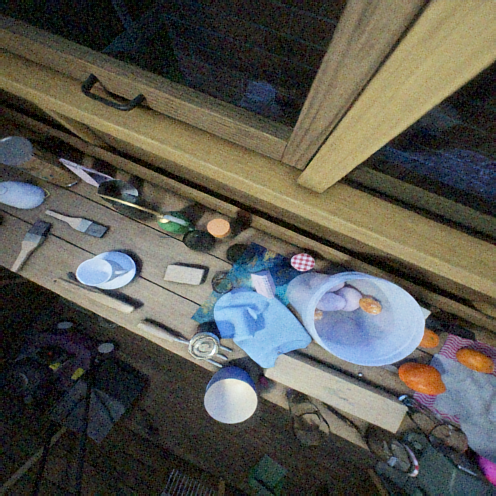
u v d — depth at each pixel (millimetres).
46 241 506
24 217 517
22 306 1151
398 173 1055
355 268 447
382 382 448
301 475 1156
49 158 445
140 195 525
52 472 894
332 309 366
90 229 497
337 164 152
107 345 1217
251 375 452
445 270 210
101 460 1008
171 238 506
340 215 205
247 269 491
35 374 945
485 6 57
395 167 1024
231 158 216
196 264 494
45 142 552
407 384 408
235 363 457
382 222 203
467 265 195
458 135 742
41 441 978
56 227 512
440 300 391
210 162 215
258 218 420
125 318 474
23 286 1060
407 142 860
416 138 825
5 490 777
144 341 1282
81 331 1295
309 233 465
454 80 76
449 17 62
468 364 421
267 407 1215
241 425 1200
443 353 456
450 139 769
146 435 1195
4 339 1211
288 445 1182
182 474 1101
